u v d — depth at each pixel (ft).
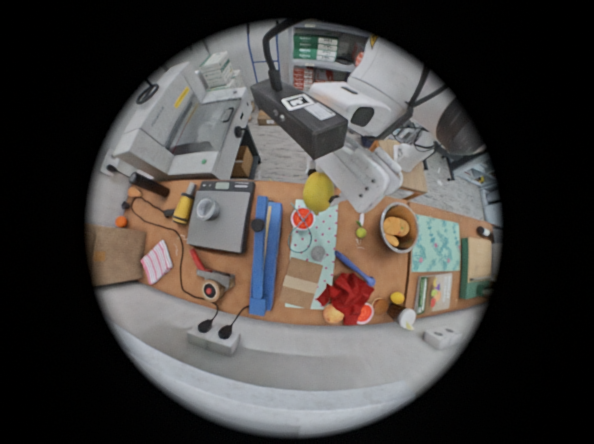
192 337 1.044
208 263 1.928
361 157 0.542
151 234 1.999
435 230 1.964
